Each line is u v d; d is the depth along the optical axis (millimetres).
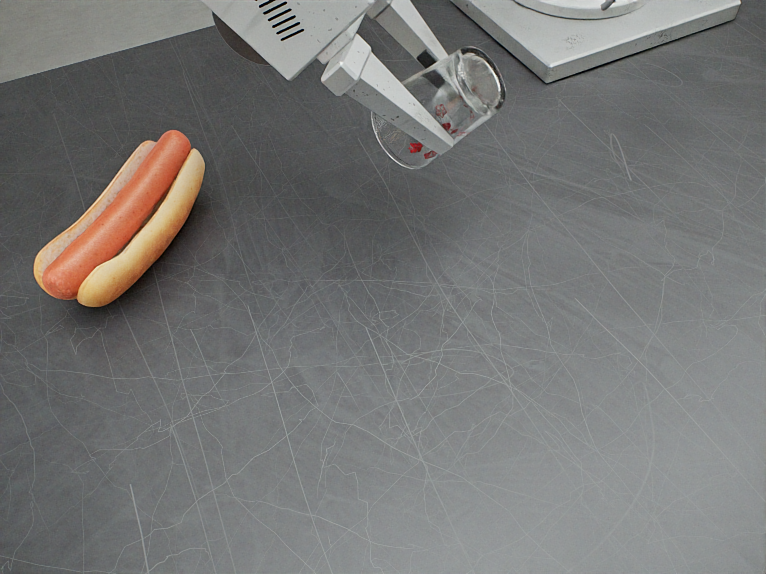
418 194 452
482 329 385
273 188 457
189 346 380
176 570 306
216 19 359
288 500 325
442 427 348
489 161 471
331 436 345
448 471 333
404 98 354
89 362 374
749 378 363
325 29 331
